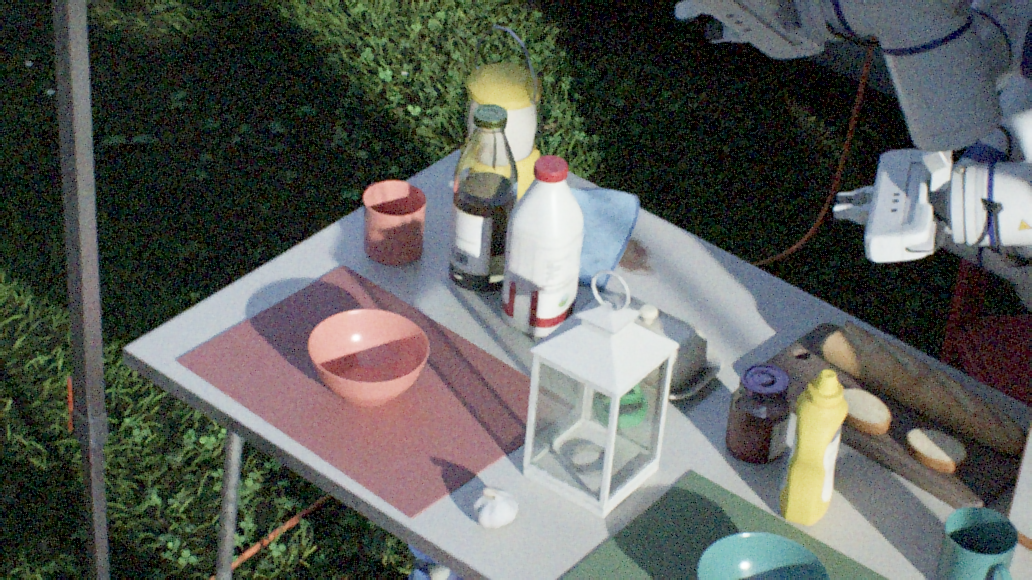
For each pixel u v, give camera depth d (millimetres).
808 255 4436
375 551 3720
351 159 4593
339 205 4454
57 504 3758
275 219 4417
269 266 3117
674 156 4649
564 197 2940
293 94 4765
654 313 2957
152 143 4592
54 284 4214
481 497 2725
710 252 3207
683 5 2606
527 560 2702
